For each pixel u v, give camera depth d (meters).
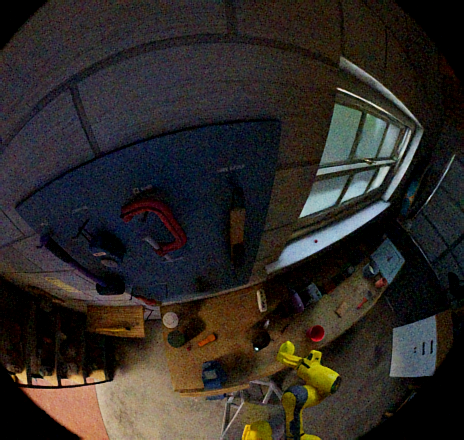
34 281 0.348
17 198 0.122
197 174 0.224
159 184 0.217
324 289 0.789
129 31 0.067
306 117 0.206
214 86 0.151
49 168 0.137
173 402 0.598
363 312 0.574
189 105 0.163
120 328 0.596
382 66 0.104
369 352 0.612
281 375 0.809
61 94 0.082
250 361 0.546
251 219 0.341
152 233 0.290
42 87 0.056
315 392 0.156
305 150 0.258
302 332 0.624
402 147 0.534
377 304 1.031
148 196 0.226
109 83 0.107
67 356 0.439
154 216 0.259
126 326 0.645
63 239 0.225
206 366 0.530
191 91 0.150
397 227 1.113
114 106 0.131
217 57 0.123
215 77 0.143
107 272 0.364
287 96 0.176
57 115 0.098
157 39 0.088
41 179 0.138
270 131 0.200
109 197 0.203
